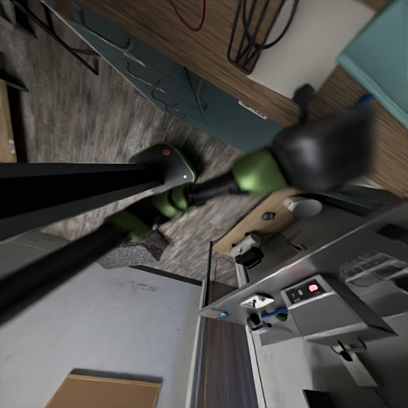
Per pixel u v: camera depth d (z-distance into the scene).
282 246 1.241
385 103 0.236
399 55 0.176
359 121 0.074
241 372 1.309
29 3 0.706
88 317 1.280
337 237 0.447
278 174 0.124
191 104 0.507
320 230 1.024
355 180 0.098
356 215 0.878
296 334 0.749
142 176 0.791
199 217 1.460
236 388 1.197
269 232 1.339
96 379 1.000
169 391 1.101
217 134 0.808
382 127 0.267
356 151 0.084
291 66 0.224
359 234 0.425
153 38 0.218
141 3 0.196
